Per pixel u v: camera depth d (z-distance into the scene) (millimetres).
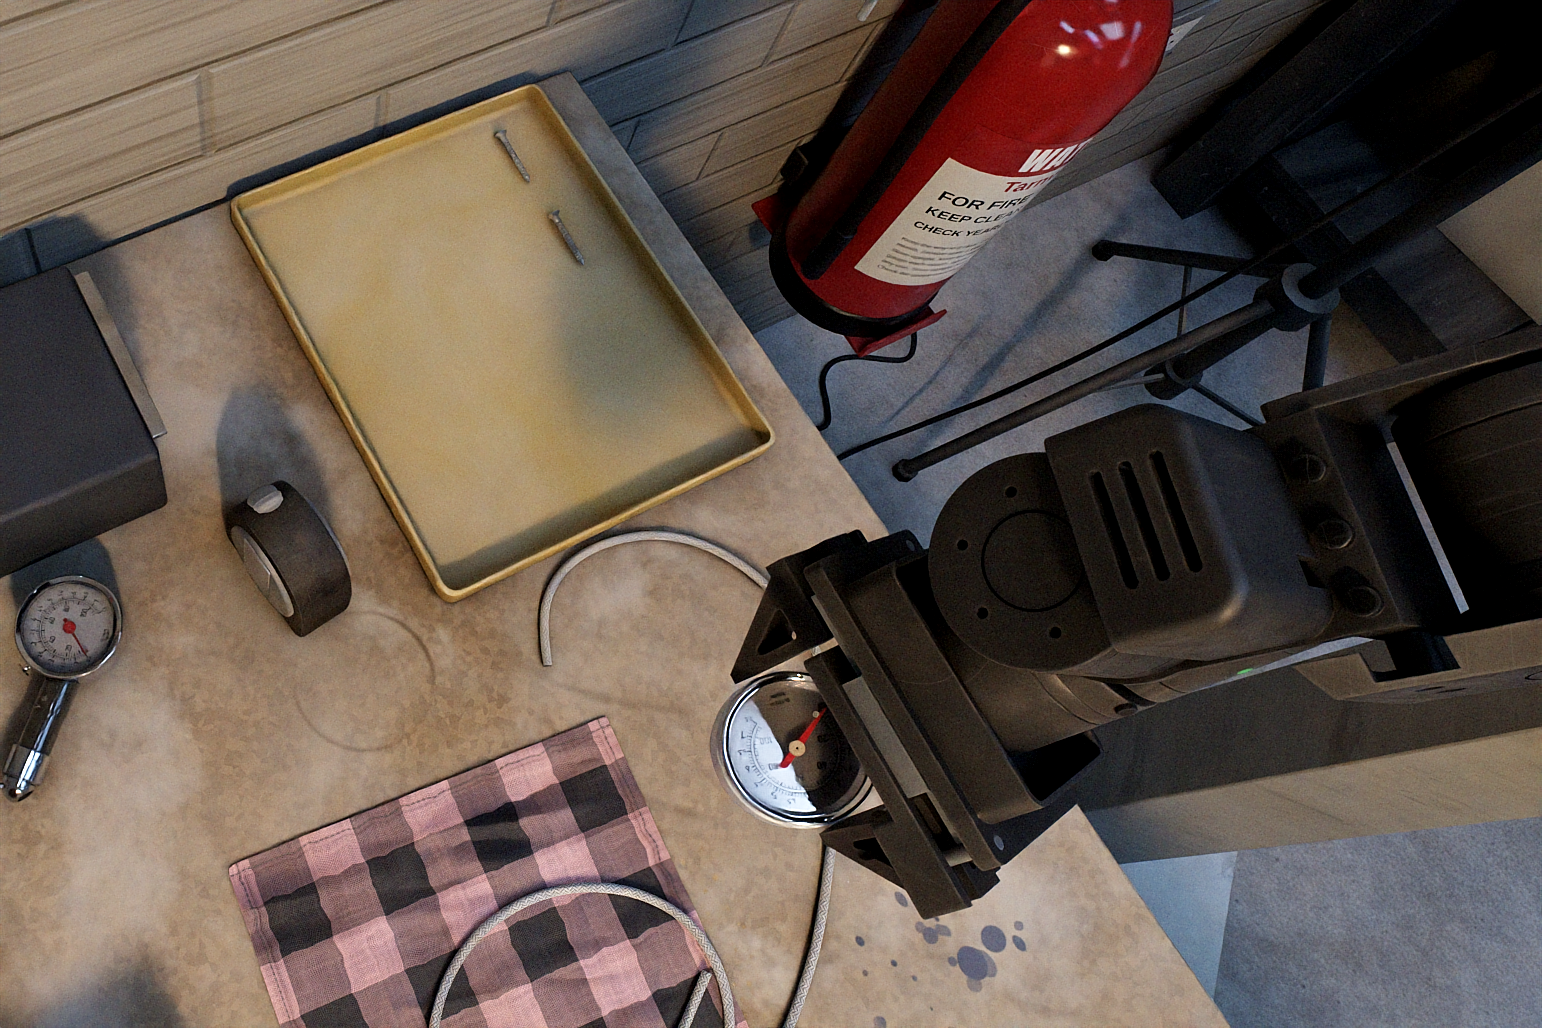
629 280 751
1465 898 1419
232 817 624
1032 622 324
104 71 616
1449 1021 1368
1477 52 1898
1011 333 1664
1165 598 292
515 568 664
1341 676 307
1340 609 307
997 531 334
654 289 749
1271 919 1398
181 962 598
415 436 705
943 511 347
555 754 644
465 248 753
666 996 603
